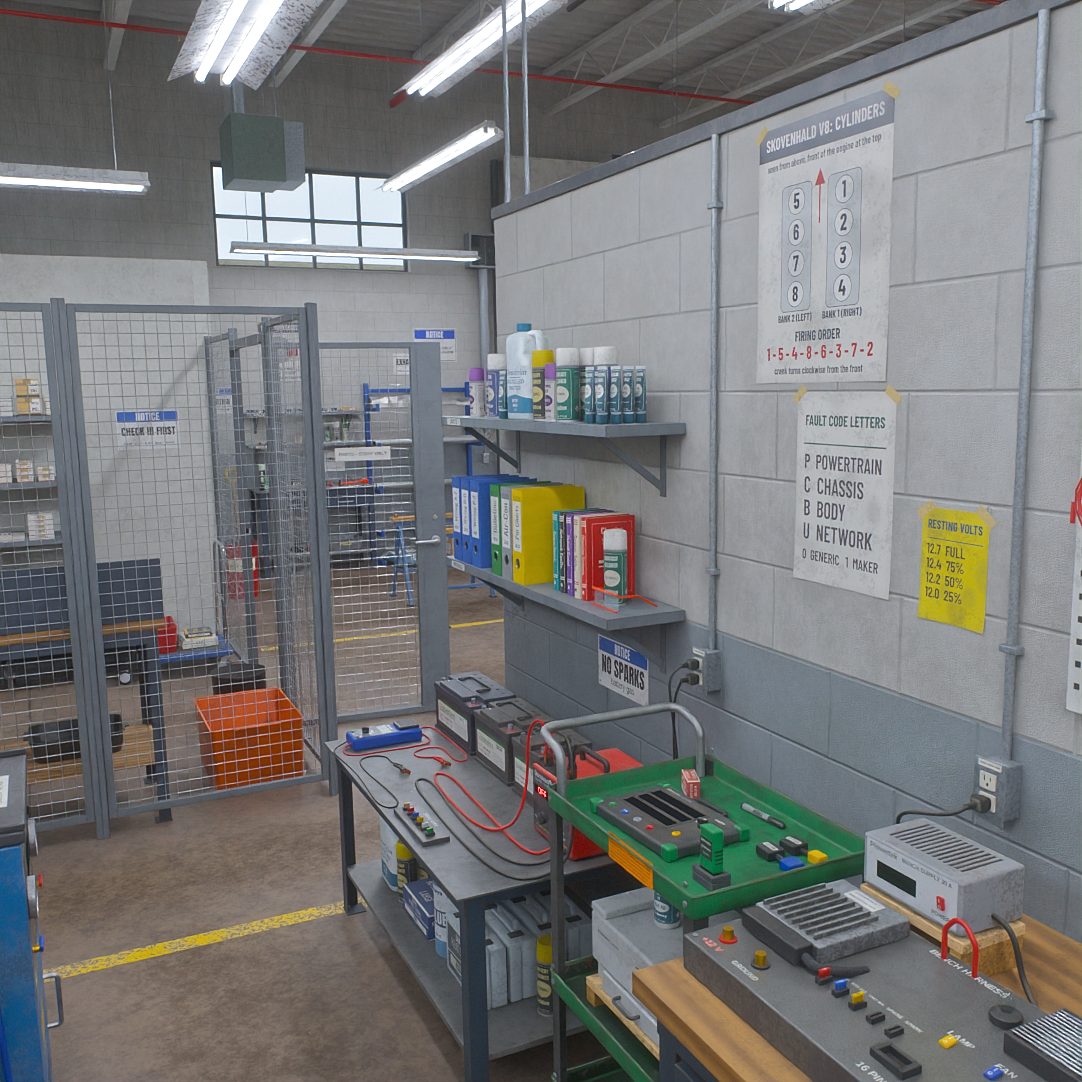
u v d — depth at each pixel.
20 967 2.086
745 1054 1.507
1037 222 1.744
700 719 2.810
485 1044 2.675
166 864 4.162
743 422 2.533
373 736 3.629
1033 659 1.837
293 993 3.259
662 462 2.868
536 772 2.887
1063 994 1.640
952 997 1.534
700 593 2.760
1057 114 1.709
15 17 9.328
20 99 9.426
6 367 6.662
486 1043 2.676
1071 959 1.737
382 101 10.829
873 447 2.144
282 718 5.381
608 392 2.885
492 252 11.457
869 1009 1.508
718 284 2.578
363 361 11.095
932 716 2.061
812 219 2.252
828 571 2.299
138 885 3.989
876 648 2.186
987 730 1.941
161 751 4.531
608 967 2.331
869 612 2.196
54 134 9.578
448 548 11.452
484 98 11.298
